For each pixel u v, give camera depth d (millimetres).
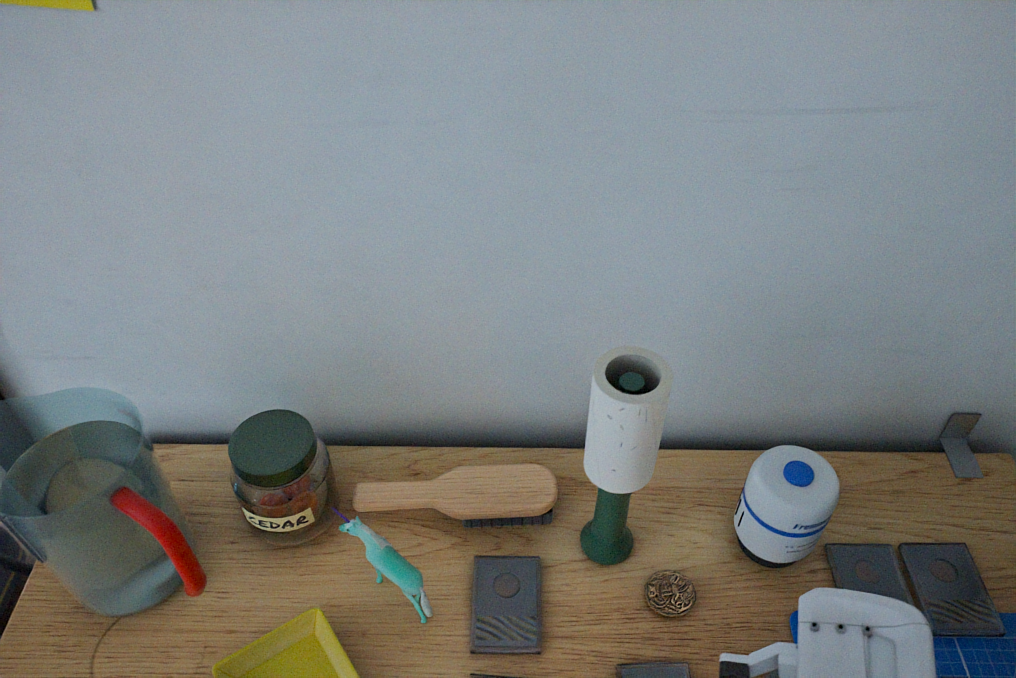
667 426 754
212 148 547
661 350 680
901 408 728
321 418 757
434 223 589
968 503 707
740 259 607
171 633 634
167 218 591
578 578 662
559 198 571
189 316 664
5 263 626
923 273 613
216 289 641
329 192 571
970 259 602
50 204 584
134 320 668
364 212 583
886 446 769
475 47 492
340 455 749
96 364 709
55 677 612
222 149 548
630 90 510
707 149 540
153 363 706
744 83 505
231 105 524
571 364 695
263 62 502
